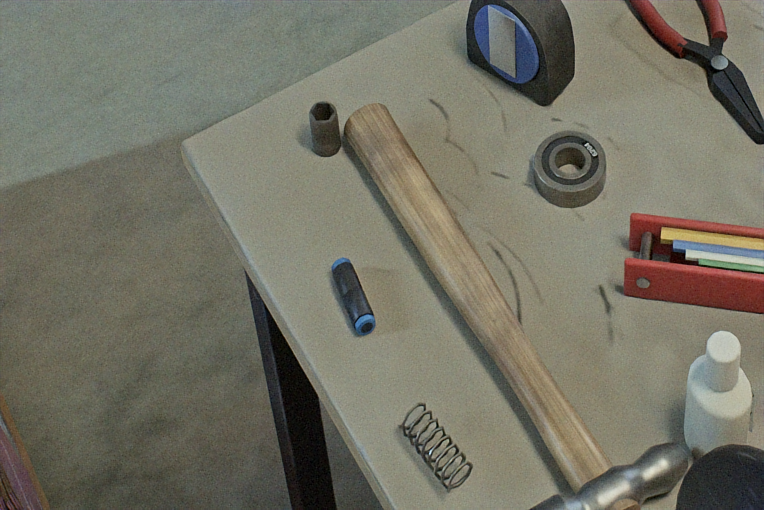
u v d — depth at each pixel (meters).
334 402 0.893
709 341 0.820
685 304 0.933
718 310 0.930
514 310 0.932
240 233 0.974
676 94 1.045
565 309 0.932
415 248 0.964
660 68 1.061
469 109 1.039
